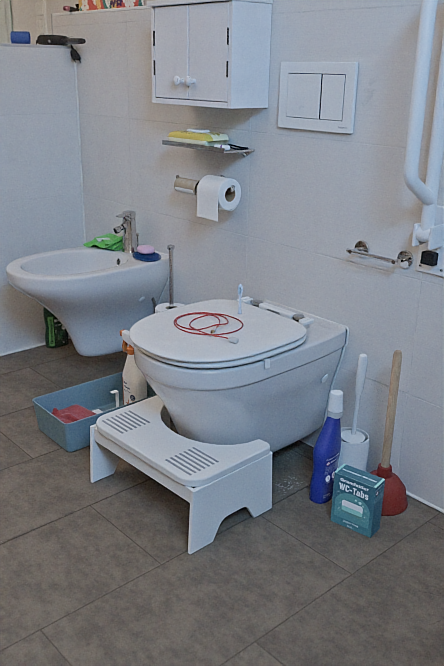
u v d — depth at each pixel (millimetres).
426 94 1422
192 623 1412
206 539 1636
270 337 1694
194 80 1905
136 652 1339
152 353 1619
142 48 2265
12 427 2162
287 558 1605
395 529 1714
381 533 1698
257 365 1643
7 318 2672
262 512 1763
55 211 2682
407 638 1384
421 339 1718
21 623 1404
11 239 2594
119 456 1767
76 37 2529
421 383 1747
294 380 1778
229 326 1757
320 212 1866
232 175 2085
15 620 1411
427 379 1731
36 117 2528
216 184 1992
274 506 1795
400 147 1642
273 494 1846
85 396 2247
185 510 1772
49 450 2037
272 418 1810
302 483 1897
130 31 2291
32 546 1629
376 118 1672
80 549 1622
